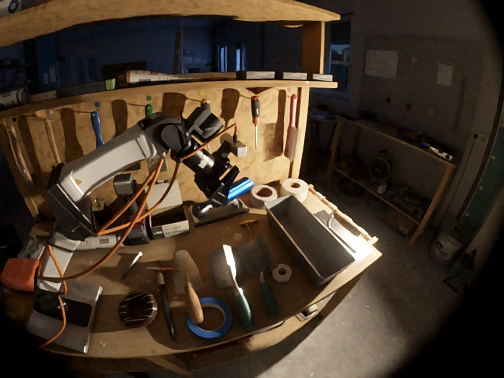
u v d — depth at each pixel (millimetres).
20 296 257
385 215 1600
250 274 498
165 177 743
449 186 1087
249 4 533
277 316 370
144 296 384
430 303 622
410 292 780
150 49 7054
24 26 329
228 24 6064
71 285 365
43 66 2155
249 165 859
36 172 539
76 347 204
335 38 2431
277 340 625
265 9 580
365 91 1989
